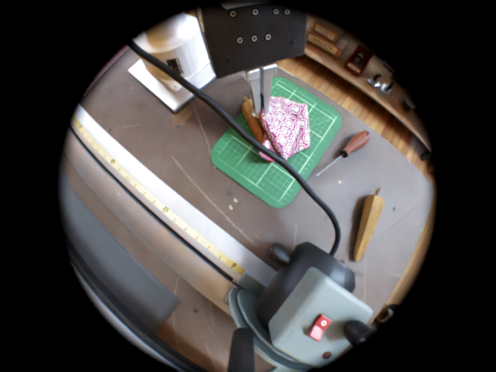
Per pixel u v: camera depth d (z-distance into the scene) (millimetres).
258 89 206
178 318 266
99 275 267
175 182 302
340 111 322
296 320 131
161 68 135
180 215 284
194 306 270
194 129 317
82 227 289
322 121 315
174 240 278
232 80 334
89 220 291
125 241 286
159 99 329
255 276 269
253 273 270
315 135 311
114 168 298
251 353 120
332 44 1098
